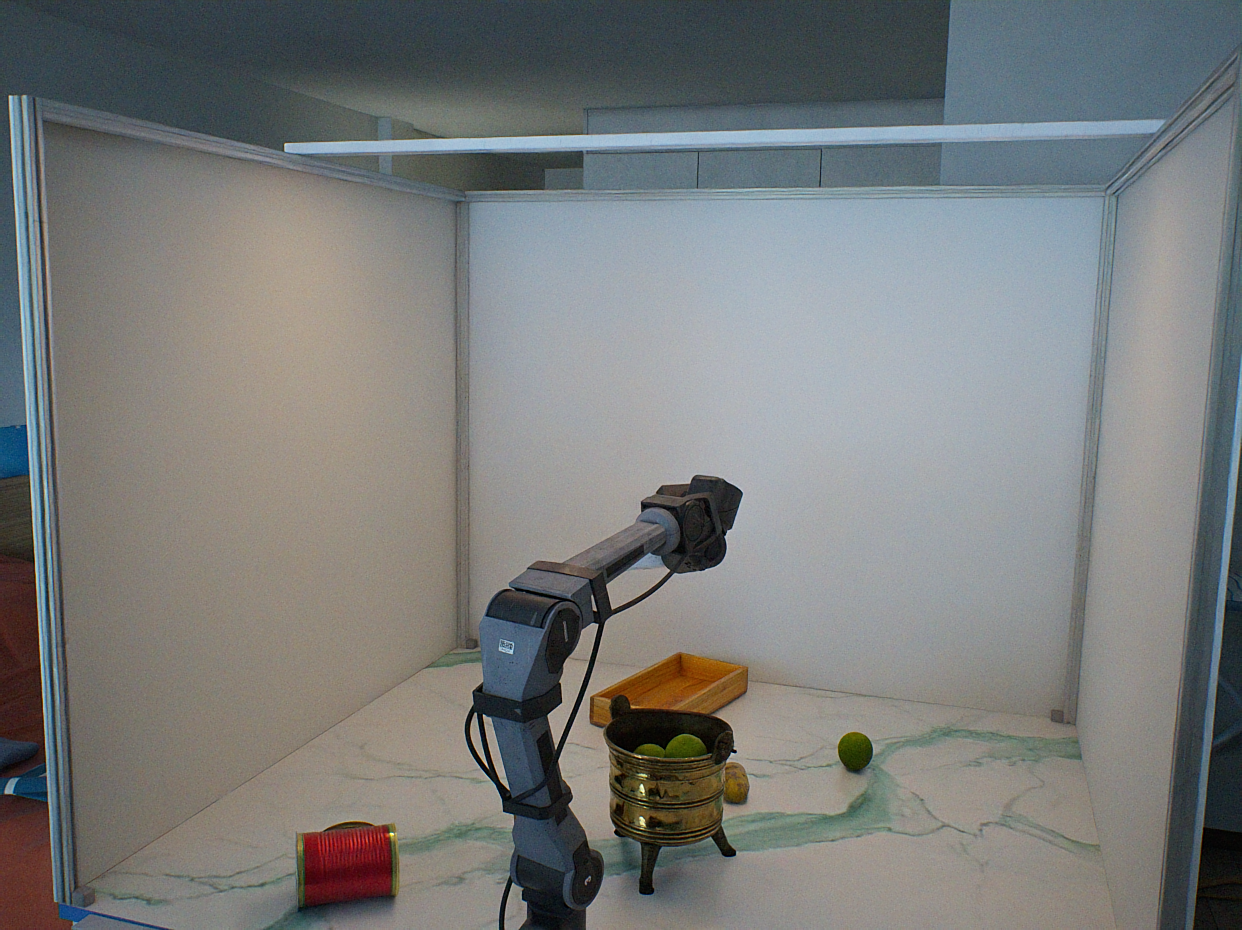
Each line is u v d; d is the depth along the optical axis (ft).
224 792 5.378
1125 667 4.613
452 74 15.889
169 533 4.897
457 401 7.474
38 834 7.099
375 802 5.344
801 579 6.971
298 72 15.965
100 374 4.457
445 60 14.953
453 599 7.628
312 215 5.771
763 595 7.061
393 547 6.794
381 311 6.486
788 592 7.008
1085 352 6.297
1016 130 4.472
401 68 15.539
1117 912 4.388
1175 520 3.682
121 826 4.729
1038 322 6.353
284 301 5.589
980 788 5.631
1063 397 6.363
